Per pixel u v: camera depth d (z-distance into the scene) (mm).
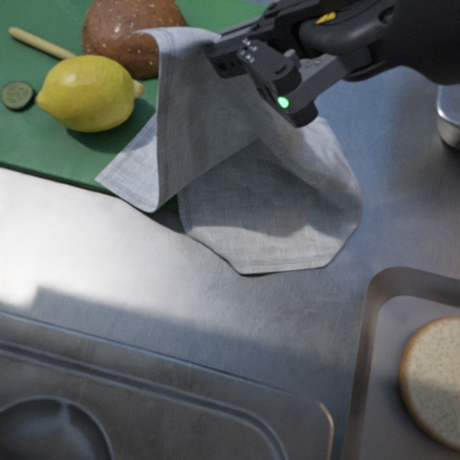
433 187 406
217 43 252
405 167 413
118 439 268
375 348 347
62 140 404
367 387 335
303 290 366
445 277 351
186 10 467
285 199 393
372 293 353
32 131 407
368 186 405
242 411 269
